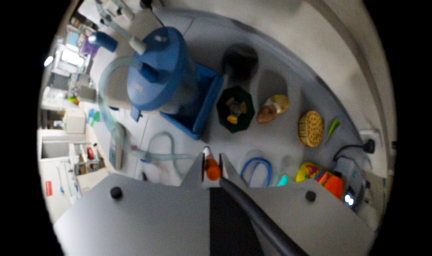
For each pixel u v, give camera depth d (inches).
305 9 3.15
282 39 6.48
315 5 2.59
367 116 3.08
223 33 11.29
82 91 11.33
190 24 12.01
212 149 11.43
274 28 6.08
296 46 6.05
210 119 11.47
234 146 11.11
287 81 10.24
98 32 2.72
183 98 11.01
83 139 68.58
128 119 13.34
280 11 4.52
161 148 12.34
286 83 10.26
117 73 5.03
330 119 9.23
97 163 55.29
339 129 8.89
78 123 58.08
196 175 3.51
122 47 4.68
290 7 3.79
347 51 2.50
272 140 10.54
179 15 12.09
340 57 3.35
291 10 3.92
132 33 4.76
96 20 13.91
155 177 12.51
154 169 12.52
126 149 13.41
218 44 11.37
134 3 7.63
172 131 12.11
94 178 41.30
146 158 11.83
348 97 4.66
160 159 12.37
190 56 11.86
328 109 9.28
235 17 7.19
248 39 10.86
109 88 4.93
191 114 10.87
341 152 8.77
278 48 9.73
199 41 11.72
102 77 4.64
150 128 12.61
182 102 11.02
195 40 11.80
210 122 11.47
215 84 9.27
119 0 6.09
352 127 7.69
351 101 4.52
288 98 10.25
